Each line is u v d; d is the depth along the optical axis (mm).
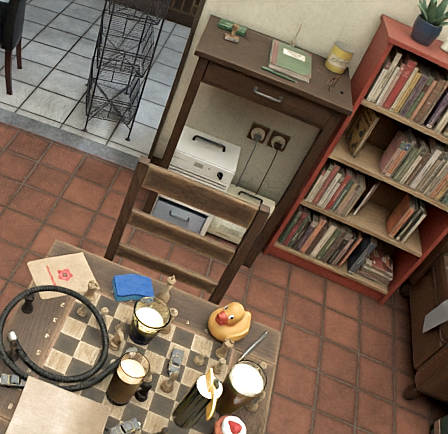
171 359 1282
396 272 2429
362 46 1969
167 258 2539
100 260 1478
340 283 2561
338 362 2261
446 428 1943
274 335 1380
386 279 2455
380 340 2367
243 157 2584
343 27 1955
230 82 1972
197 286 1637
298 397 2128
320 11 1956
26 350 1275
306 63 1951
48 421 1147
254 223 1433
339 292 2532
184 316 1388
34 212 2631
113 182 2839
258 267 2572
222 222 2640
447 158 1909
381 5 1824
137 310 1296
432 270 2264
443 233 2097
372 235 2282
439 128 1834
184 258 2551
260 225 1428
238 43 2015
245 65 1897
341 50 1923
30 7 4099
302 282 2544
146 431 1175
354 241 2386
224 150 2376
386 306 2511
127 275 1418
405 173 2032
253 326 1392
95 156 2961
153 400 1226
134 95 3132
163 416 1202
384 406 2135
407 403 2154
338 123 2071
